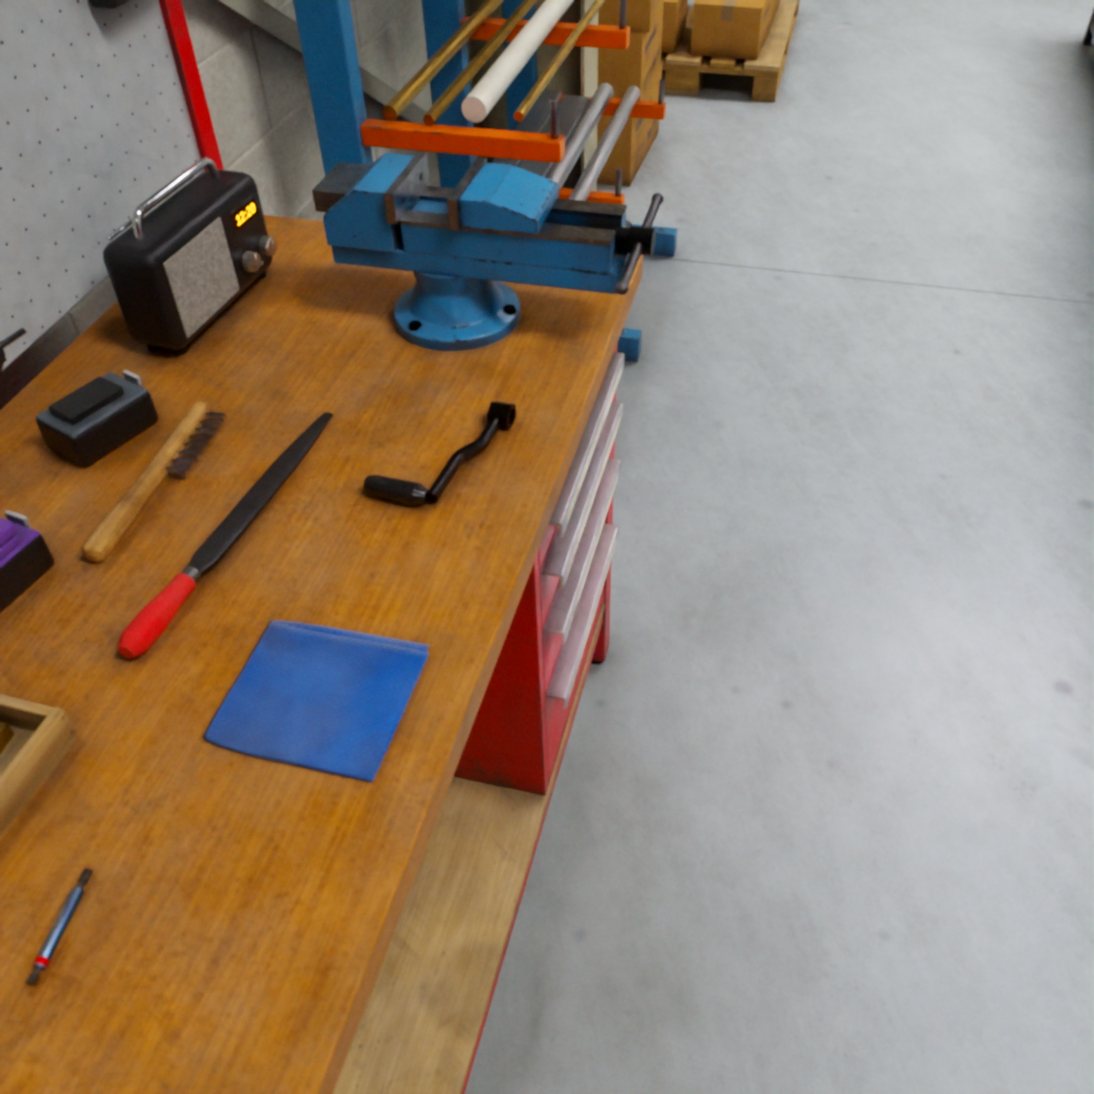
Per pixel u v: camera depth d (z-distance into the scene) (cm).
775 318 306.0
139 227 126.4
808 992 162.9
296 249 156.6
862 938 169.1
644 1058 156.3
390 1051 138.8
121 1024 73.7
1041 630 216.0
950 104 420.0
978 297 312.0
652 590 226.9
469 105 193.3
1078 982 163.1
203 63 188.5
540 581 134.3
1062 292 313.0
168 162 148.8
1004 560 231.1
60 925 78.4
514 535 109.7
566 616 143.3
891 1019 159.7
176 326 131.8
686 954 167.8
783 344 295.9
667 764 194.2
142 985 75.7
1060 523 239.4
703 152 391.8
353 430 123.6
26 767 86.1
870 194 363.3
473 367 132.7
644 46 343.1
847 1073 154.1
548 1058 156.6
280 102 217.0
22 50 118.8
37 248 126.1
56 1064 71.9
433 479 116.7
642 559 233.9
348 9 183.8
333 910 79.6
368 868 82.1
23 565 103.7
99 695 95.4
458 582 104.9
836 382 281.9
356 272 151.2
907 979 164.1
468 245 128.0
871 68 451.0
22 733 91.8
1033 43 469.0
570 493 130.7
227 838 84.3
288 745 90.2
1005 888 174.8
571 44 221.3
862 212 353.6
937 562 231.1
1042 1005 160.7
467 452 117.4
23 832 85.2
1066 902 172.7
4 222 120.3
